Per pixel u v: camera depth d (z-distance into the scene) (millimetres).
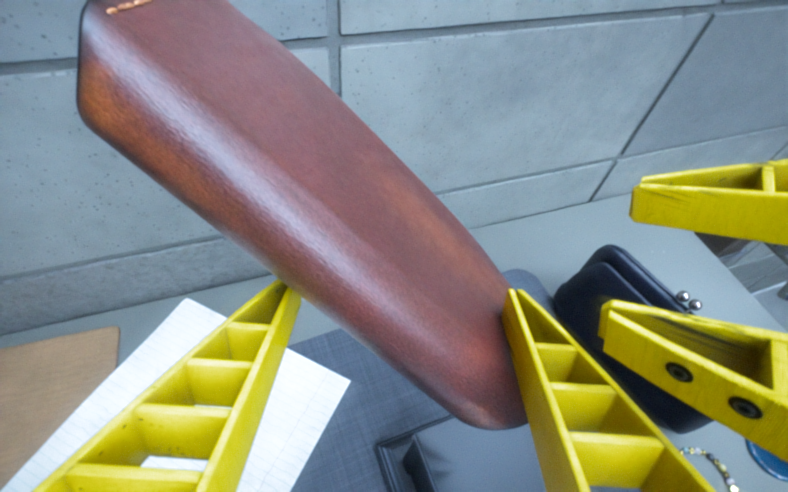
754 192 100
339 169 116
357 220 108
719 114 582
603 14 390
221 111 91
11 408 398
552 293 537
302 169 102
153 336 456
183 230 422
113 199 367
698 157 659
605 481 95
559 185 590
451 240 148
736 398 71
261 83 111
